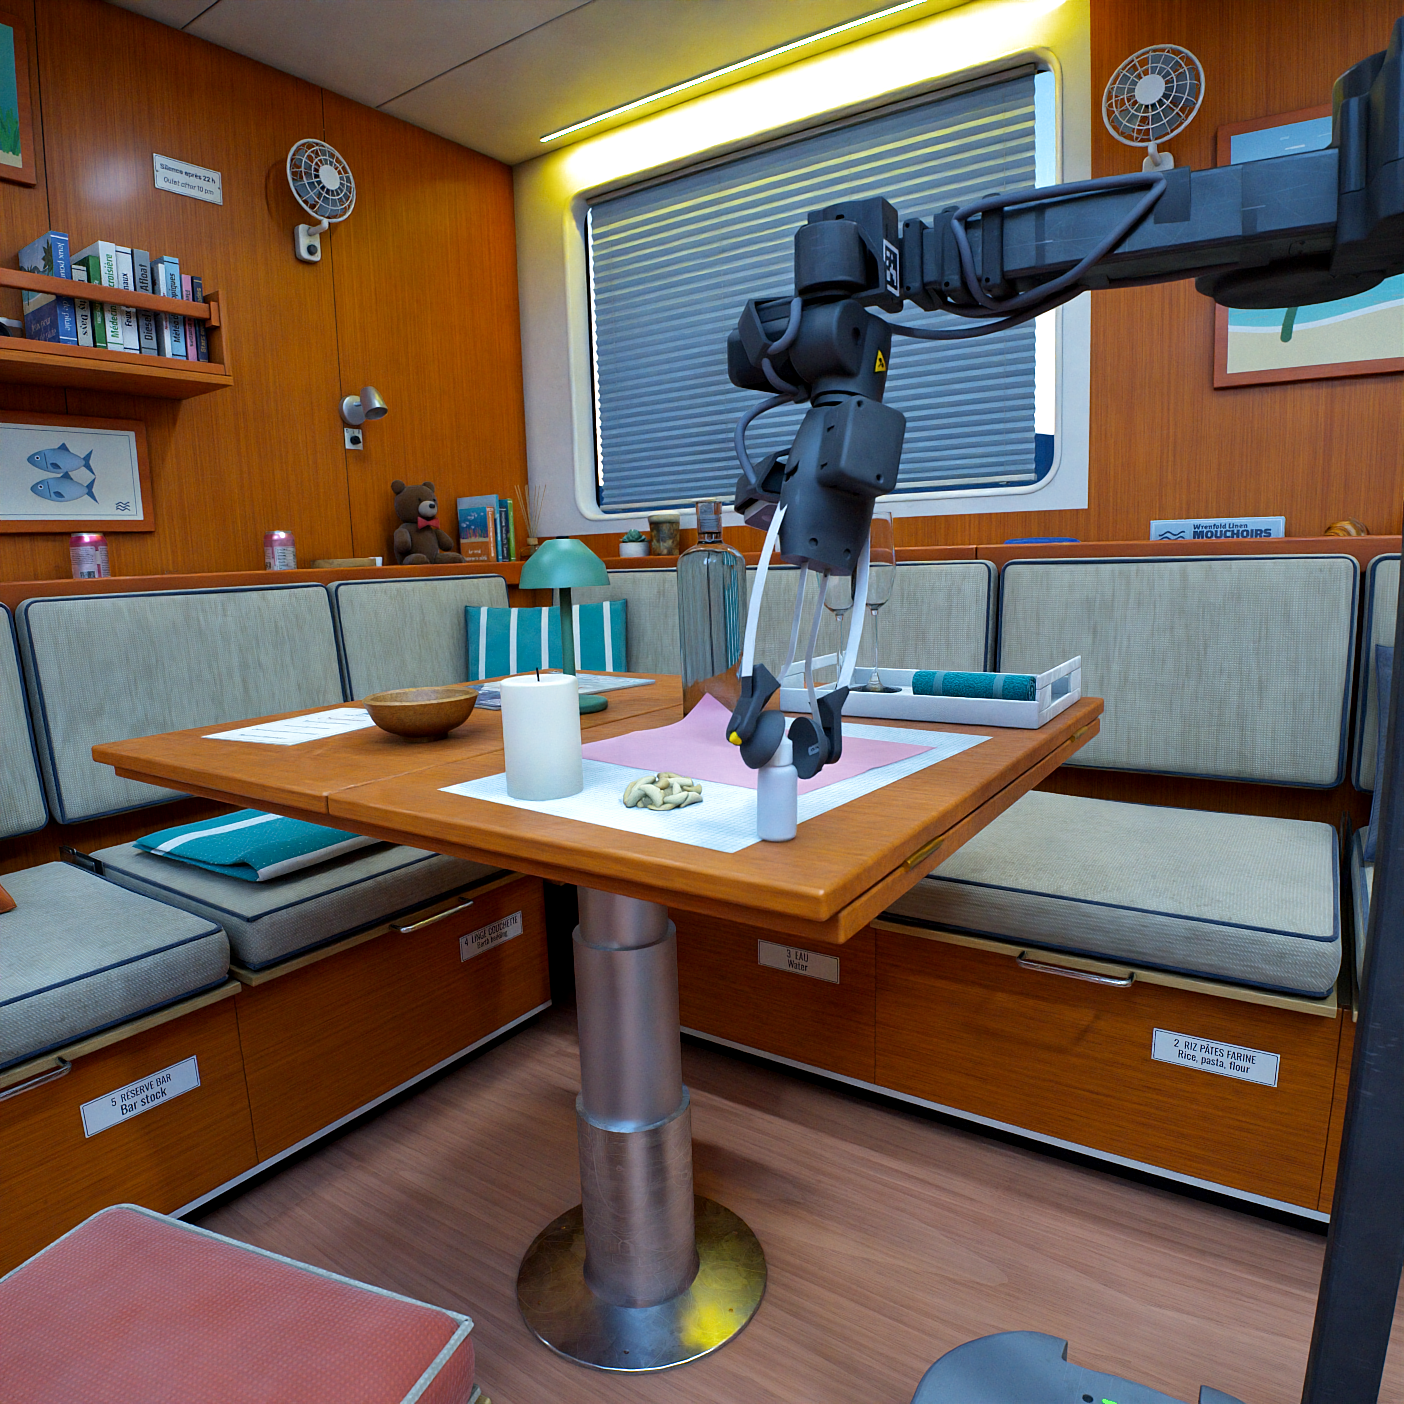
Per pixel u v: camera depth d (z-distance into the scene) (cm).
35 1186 105.8
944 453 214.3
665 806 66.4
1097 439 190.6
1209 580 159.3
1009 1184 130.3
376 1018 146.4
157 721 168.1
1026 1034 131.3
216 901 129.7
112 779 161.3
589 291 269.4
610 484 271.0
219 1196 129.7
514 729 70.0
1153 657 164.9
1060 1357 82.5
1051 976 128.0
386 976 147.6
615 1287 109.7
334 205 211.8
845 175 216.4
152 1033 117.0
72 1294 58.9
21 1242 104.6
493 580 238.6
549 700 69.4
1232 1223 119.5
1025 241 57.3
